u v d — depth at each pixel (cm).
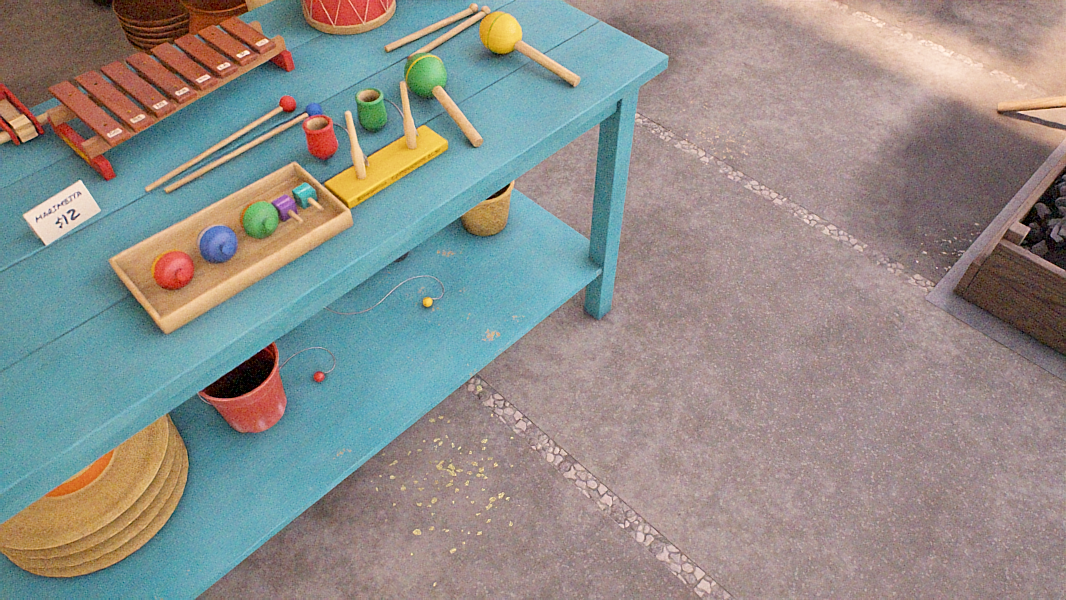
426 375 164.7
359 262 113.3
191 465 151.5
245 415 149.3
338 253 113.3
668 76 265.1
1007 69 268.1
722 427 179.8
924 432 179.1
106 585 136.9
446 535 163.5
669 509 167.2
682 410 182.7
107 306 107.2
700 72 266.6
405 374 164.9
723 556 160.8
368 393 161.9
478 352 168.5
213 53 132.8
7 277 110.4
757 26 284.5
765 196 228.6
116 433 97.7
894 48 275.9
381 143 128.9
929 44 277.9
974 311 201.1
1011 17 288.6
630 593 156.0
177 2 270.9
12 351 102.3
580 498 168.8
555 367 190.2
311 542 162.5
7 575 138.0
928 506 167.8
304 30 149.8
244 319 105.7
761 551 161.5
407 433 178.7
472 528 164.5
